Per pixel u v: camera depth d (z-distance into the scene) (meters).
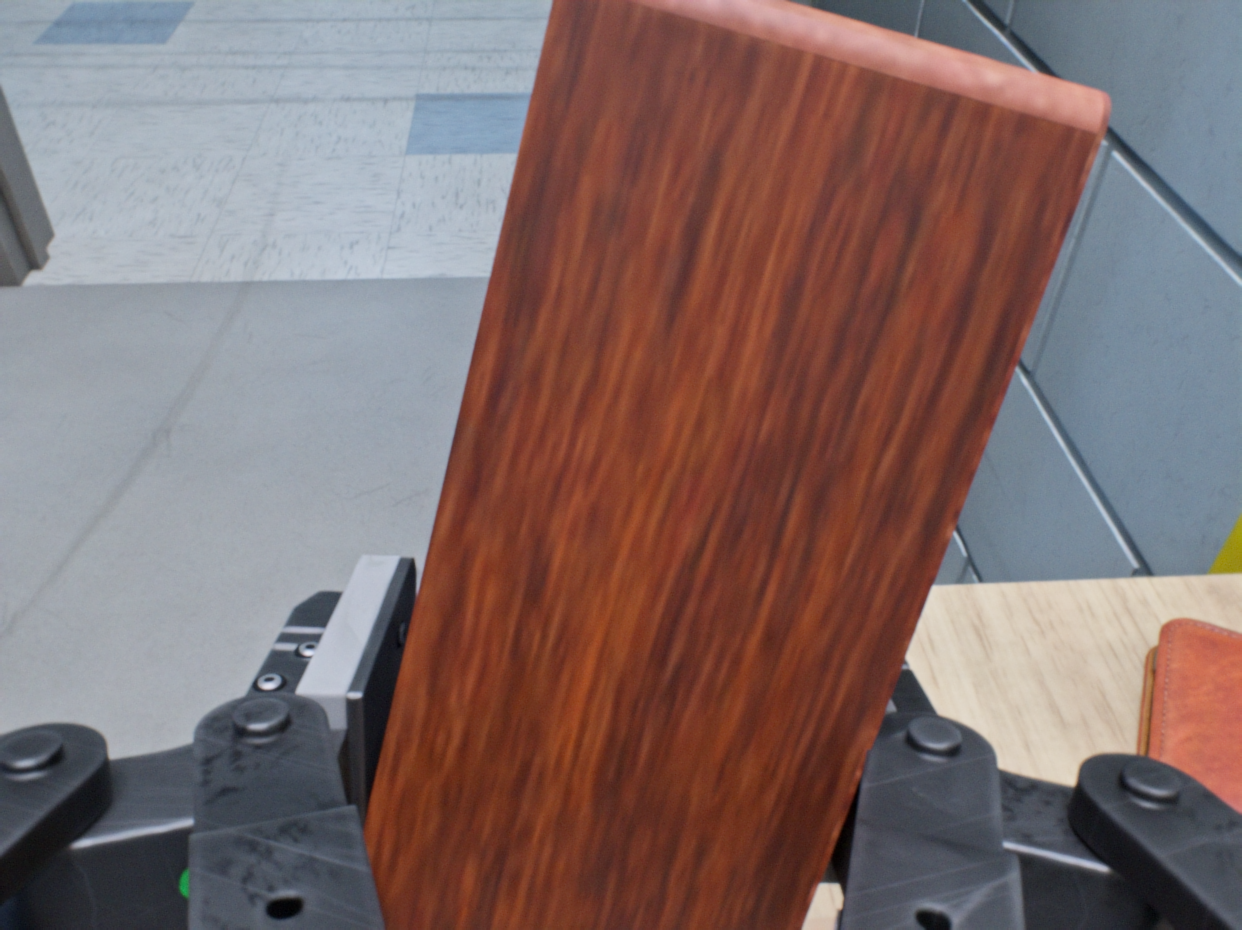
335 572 1.216
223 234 1.803
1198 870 0.086
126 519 1.276
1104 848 0.094
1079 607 0.379
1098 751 0.333
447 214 1.872
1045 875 0.095
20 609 1.166
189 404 1.447
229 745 0.095
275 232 1.812
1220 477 0.605
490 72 2.381
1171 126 0.642
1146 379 0.677
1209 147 0.606
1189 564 0.637
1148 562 0.680
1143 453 0.683
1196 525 0.629
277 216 1.855
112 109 2.189
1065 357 0.781
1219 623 0.375
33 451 1.367
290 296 1.659
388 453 1.377
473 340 1.577
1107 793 0.096
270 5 2.697
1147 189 0.670
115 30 2.540
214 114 2.179
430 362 1.532
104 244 1.771
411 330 1.594
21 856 0.083
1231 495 0.596
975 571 0.964
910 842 0.080
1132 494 0.697
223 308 1.630
